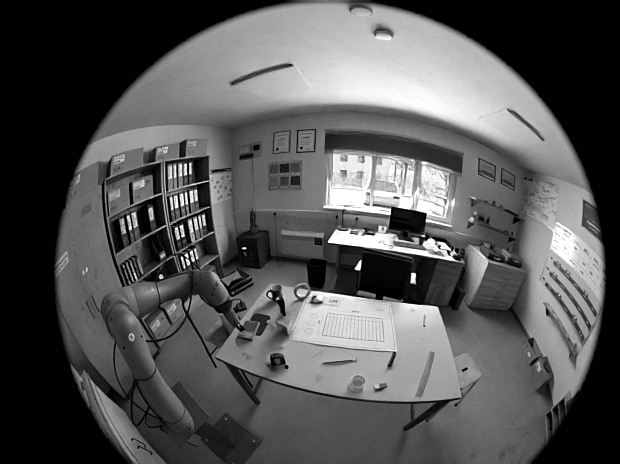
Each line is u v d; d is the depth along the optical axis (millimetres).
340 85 1105
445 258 2029
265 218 3084
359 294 1841
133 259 1063
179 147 1218
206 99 874
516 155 1149
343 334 1024
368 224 2804
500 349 1528
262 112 1763
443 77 522
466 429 836
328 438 995
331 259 3235
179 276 577
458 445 724
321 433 1032
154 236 1446
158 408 252
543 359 879
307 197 2773
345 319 1132
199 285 598
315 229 3020
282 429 1032
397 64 568
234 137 2355
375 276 1570
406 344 953
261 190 2832
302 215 2889
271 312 1154
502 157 1548
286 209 2935
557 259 978
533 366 1000
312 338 990
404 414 1140
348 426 1090
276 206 2938
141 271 1191
